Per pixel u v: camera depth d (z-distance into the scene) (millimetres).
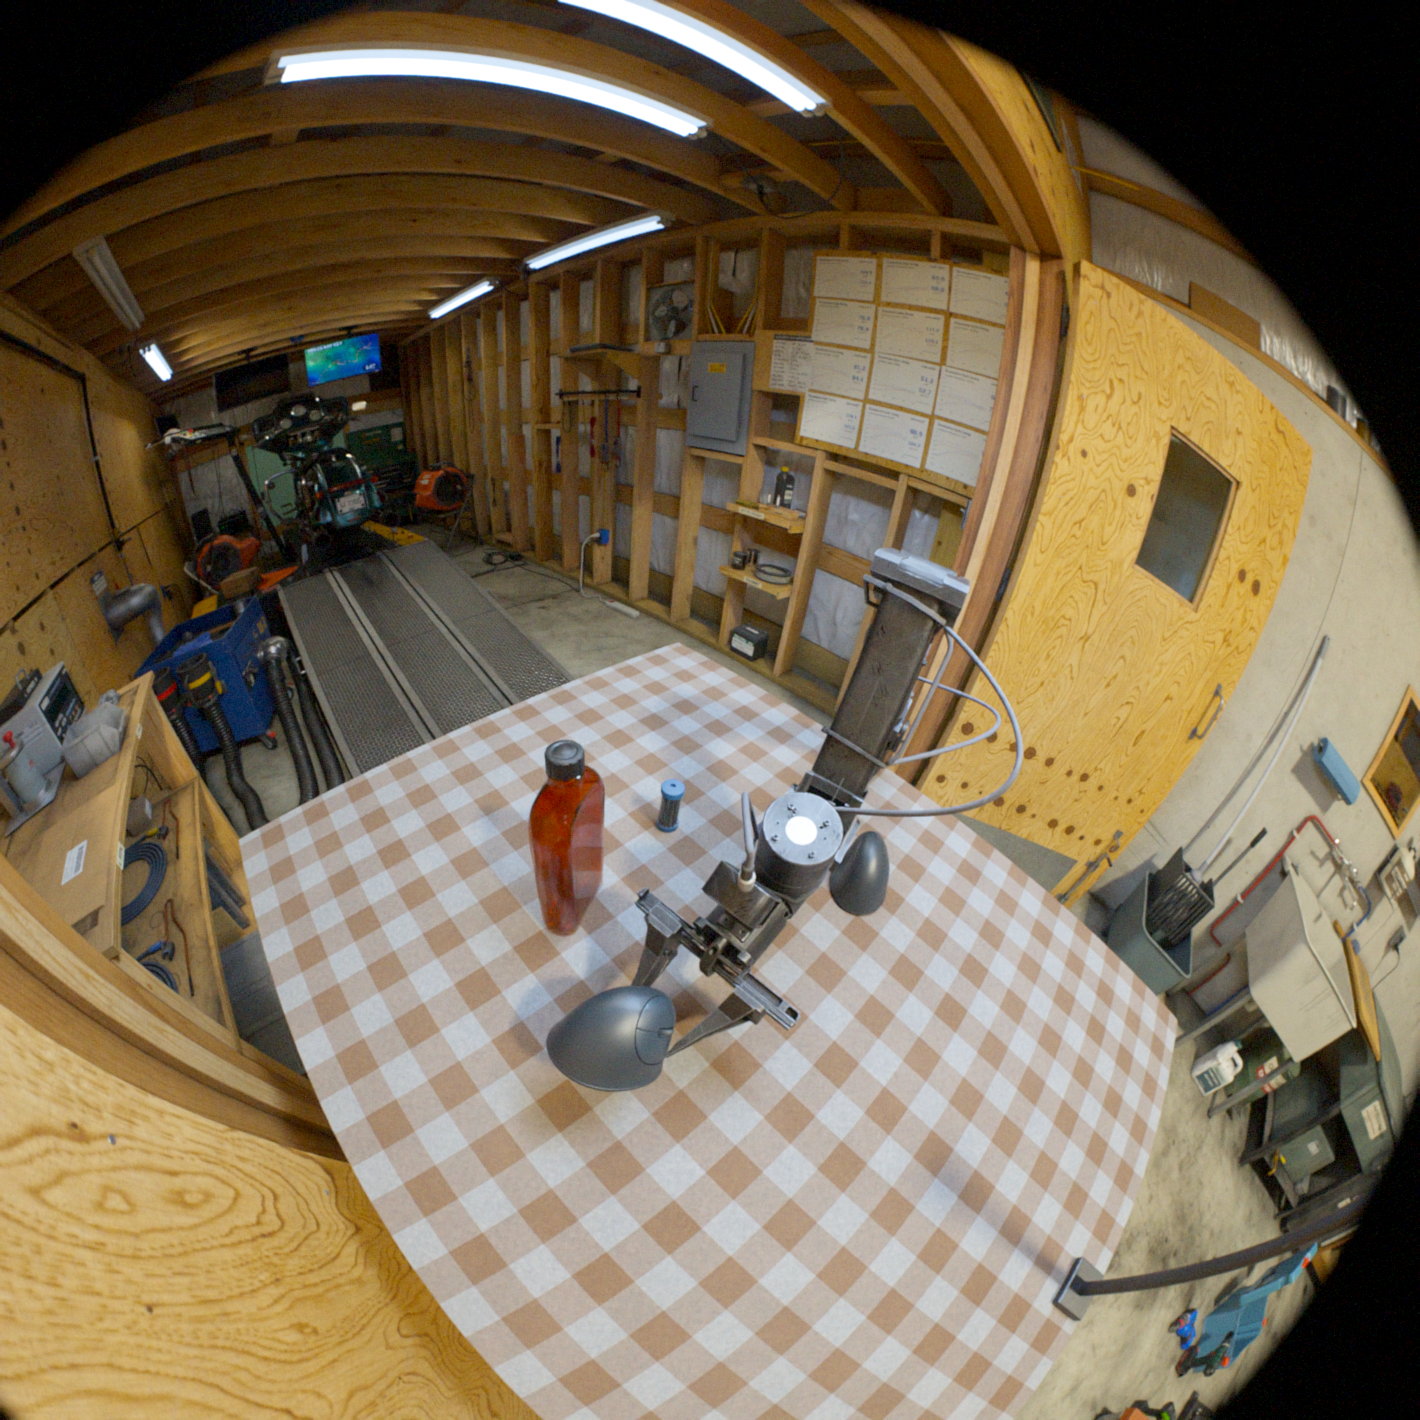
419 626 2445
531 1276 278
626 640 2820
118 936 390
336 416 2841
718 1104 387
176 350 1353
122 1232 103
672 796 563
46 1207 64
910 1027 427
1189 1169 588
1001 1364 147
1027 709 1124
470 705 2164
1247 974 788
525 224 1284
